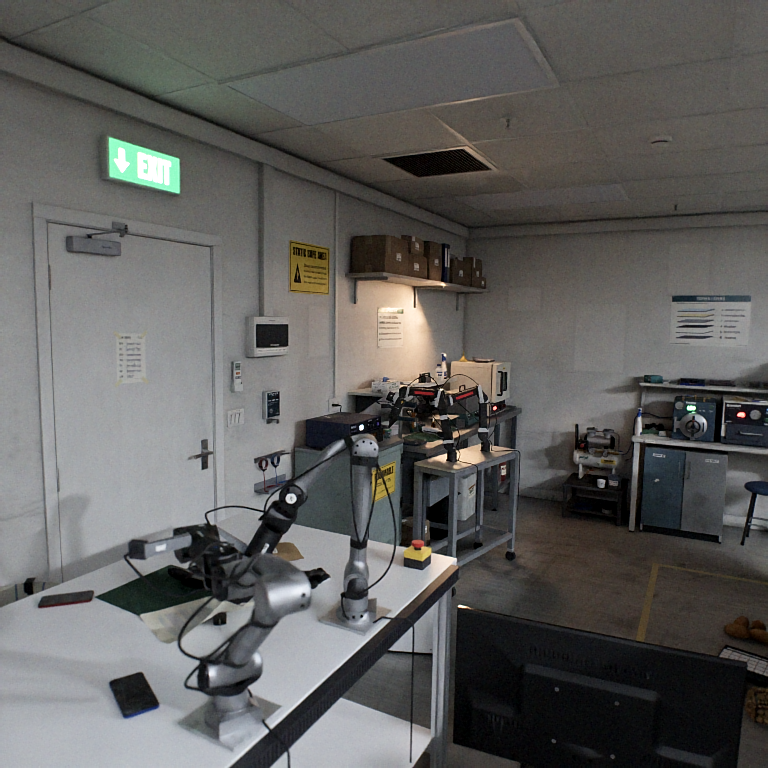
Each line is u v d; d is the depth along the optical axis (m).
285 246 3.430
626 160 3.384
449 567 1.952
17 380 2.124
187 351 2.831
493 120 2.759
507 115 2.687
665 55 2.045
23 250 2.113
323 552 2.056
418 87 2.361
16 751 1.073
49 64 2.102
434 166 3.598
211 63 2.175
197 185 2.816
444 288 5.243
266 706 1.210
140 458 2.627
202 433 2.949
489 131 2.921
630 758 2.021
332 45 2.023
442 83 2.317
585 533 4.825
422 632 3.000
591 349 5.462
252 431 3.276
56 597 1.664
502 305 5.816
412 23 1.864
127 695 1.234
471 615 2.230
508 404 5.871
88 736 1.120
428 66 2.163
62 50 2.066
